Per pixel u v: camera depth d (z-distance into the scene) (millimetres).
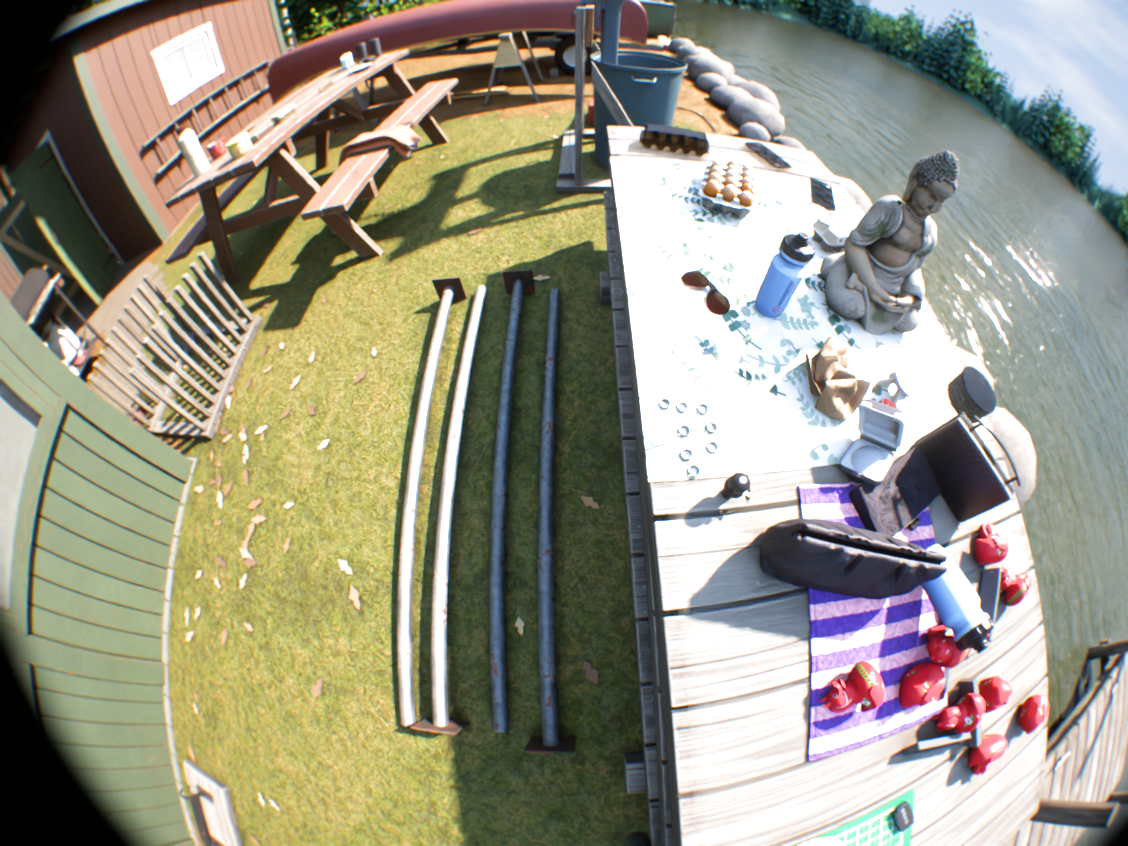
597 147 2024
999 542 465
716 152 1218
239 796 359
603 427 1223
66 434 337
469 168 2069
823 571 433
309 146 2509
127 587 486
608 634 904
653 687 639
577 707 792
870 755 347
